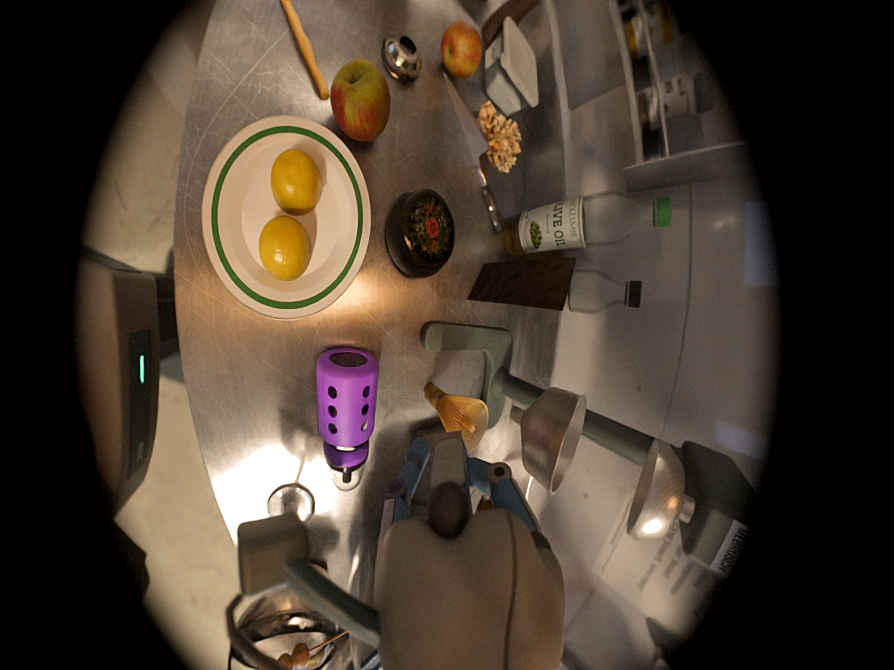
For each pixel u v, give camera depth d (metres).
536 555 0.056
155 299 0.143
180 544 0.532
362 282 0.234
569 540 0.320
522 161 0.387
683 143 0.141
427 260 0.222
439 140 0.263
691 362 0.166
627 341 0.255
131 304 0.106
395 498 0.132
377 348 0.256
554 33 0.269
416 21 0.203
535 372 0.409
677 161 0.130
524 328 0.434
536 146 0.359
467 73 0.232
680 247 0.172
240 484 0.169
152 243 0.438
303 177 0.147
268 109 0.140
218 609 0.625
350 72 0.139
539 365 0.400
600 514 0.271
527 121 0.367
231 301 0.154
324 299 0.196
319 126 0.161
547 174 0.348
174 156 0.431
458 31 0.185
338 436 0.173
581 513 0.306
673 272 0.185
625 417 0.253
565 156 0.321
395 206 0.208
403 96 0.220
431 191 0.214
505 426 0.472
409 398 0.295
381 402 0.269
